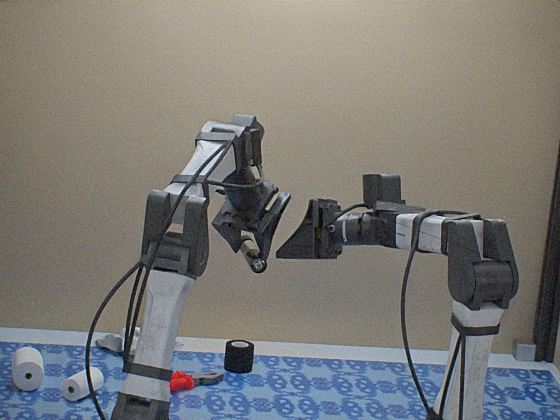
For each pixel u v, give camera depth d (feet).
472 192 11.104
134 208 10.862
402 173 11.014
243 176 9.157
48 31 10.511
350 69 10.799
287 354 10.978
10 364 10.284
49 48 10.539
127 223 10.881
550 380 10.969
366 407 10.155
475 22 10.818
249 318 11.142
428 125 10.953
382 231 8.976
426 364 11.041
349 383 10.541
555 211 11.069
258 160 9.071
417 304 11.256
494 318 8.331
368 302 11.212
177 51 10.638
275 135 10.850
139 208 10.865
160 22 10.579
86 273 10.933
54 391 9.912
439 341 11.341
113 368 10.392
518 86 10.958
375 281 11.180
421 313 11.276
